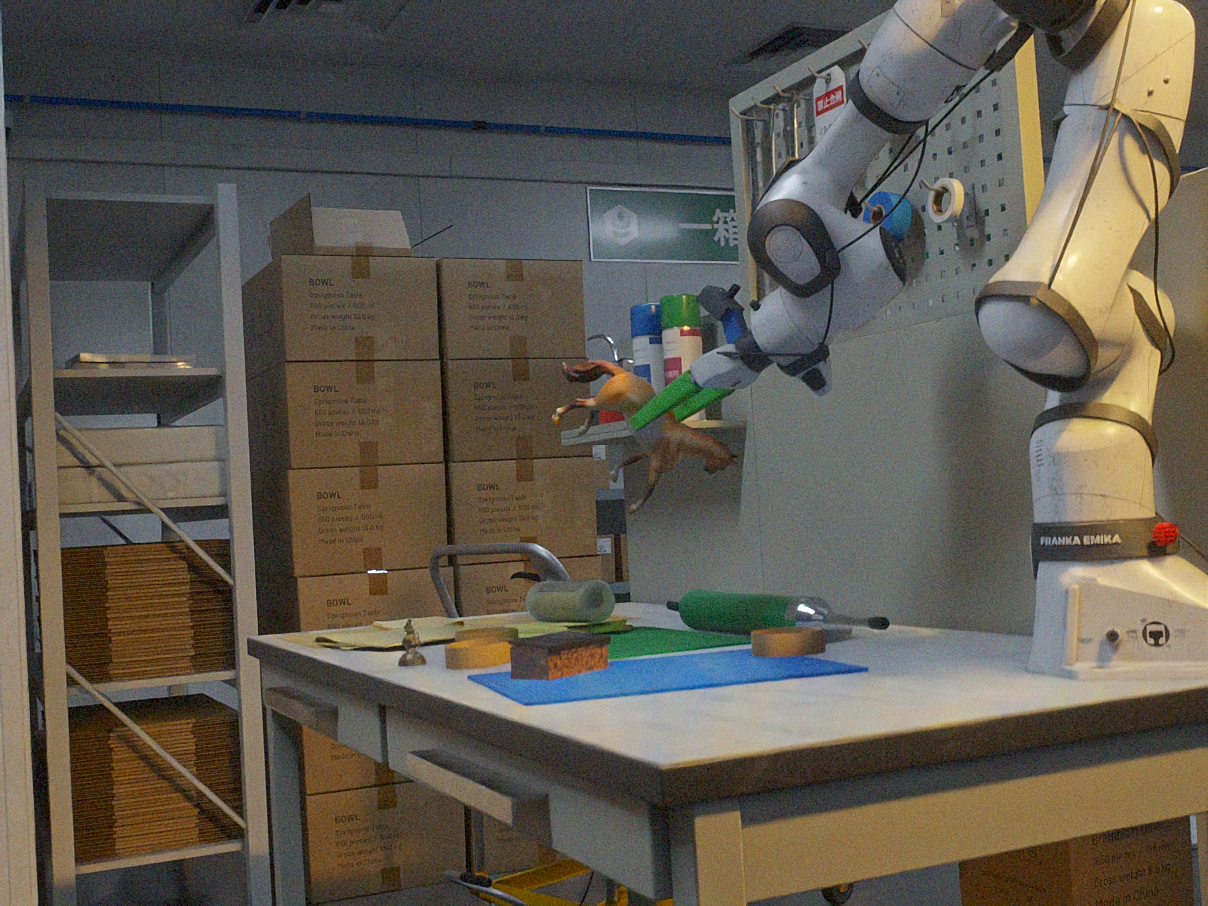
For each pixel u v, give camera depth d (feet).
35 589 20.258
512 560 12.401
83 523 20.579
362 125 22.671
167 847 10.694
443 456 12.229
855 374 6.501
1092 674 4.223
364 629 7.765
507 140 23.687
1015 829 3.744
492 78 23.595
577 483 12.679
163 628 10.795
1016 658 4.858
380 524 11.938
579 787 3.821
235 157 21.643
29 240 10.281
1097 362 4.405
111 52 21.112
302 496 11.685
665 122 24.945
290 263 11.732
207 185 21.606
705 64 23.658
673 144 24.984
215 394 11.440
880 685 4.397
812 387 5.509
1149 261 4.906
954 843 3.661
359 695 5.674
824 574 6.788
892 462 6.273
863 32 6.305
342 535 11.804
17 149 20.359
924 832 3.624
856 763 3.514
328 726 6.317
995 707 3.836
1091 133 4.315
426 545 12.090
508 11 20.581
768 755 3.412
